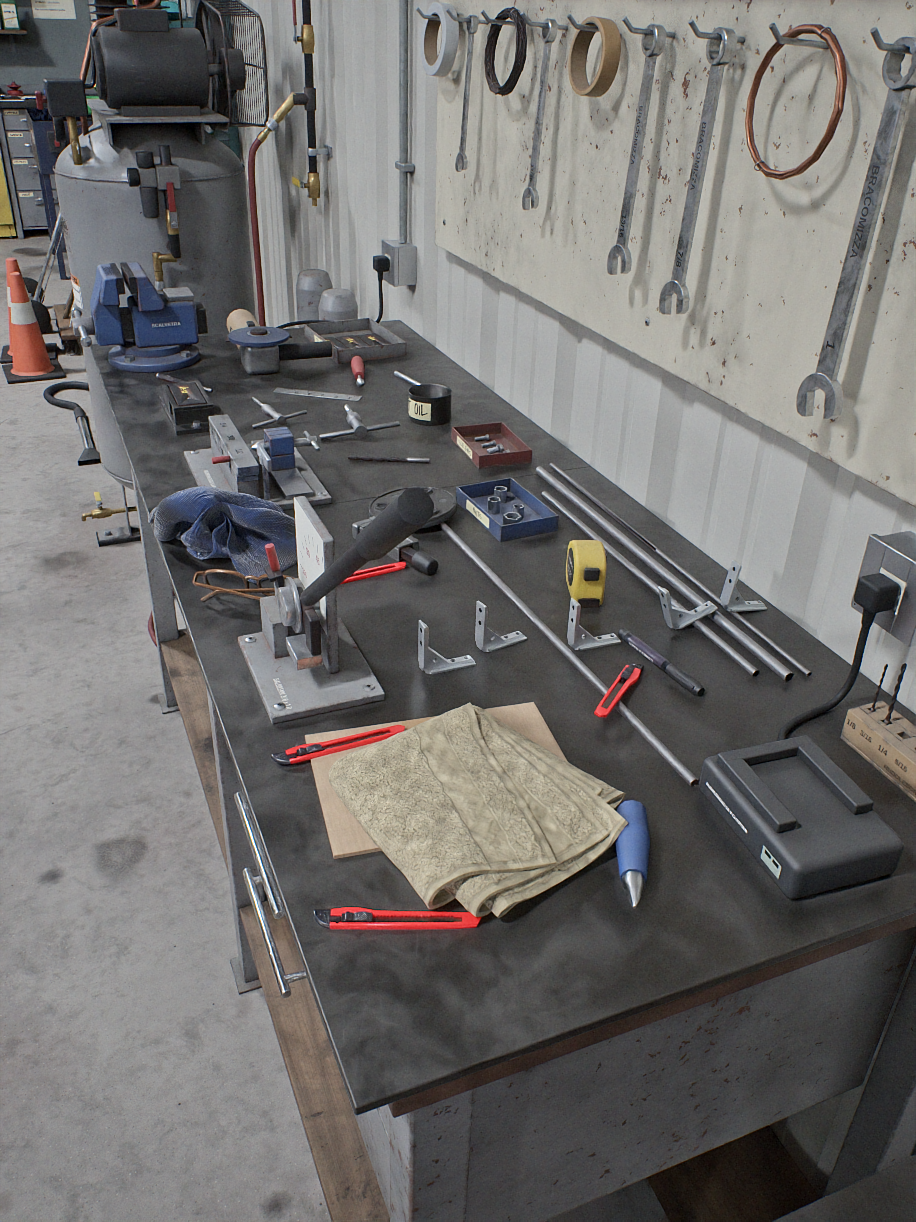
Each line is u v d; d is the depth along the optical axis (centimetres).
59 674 262.0
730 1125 104.8
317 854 85.8
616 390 150.1
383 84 219.3
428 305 216.2
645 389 142.8
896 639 106.8
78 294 282.3
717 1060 96.8
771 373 113.0
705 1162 135.6
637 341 136.8
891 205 93.6
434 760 91.3
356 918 79.1
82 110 250.3
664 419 141.0
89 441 389.0
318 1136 137.2
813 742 92.9
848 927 80.7
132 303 191.9
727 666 112.4
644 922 80.5
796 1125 140.0
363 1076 68.3
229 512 129.9
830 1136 133.5
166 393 172.9
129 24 245.8
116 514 343.2
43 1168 152.1
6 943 187.7
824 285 103.2
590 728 102.0
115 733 241.8
